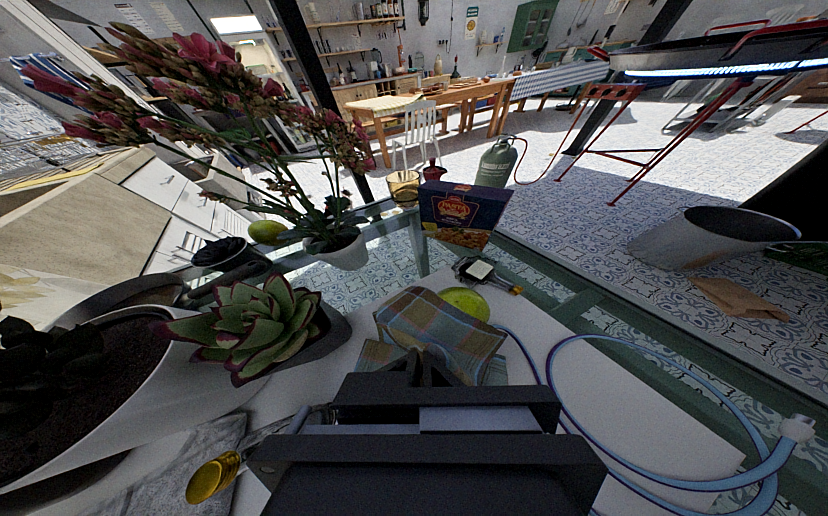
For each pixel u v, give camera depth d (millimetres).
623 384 177
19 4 1116
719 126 2103
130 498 157
